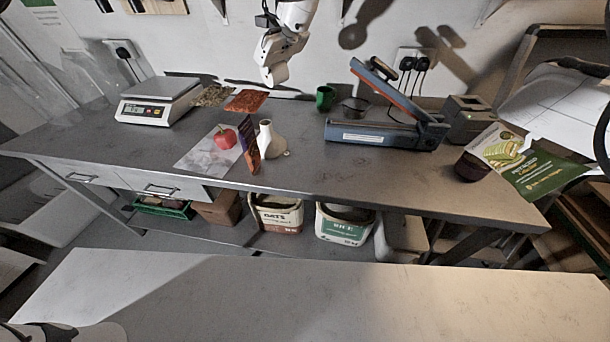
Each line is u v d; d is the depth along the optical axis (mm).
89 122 920
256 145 624
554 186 275
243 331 374
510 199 564
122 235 1453
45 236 1285
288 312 394
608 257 870
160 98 868
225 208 1105
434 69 843
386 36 792
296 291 420
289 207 1025
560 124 251
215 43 939
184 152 747
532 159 307
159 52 1025
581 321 375
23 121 1443
